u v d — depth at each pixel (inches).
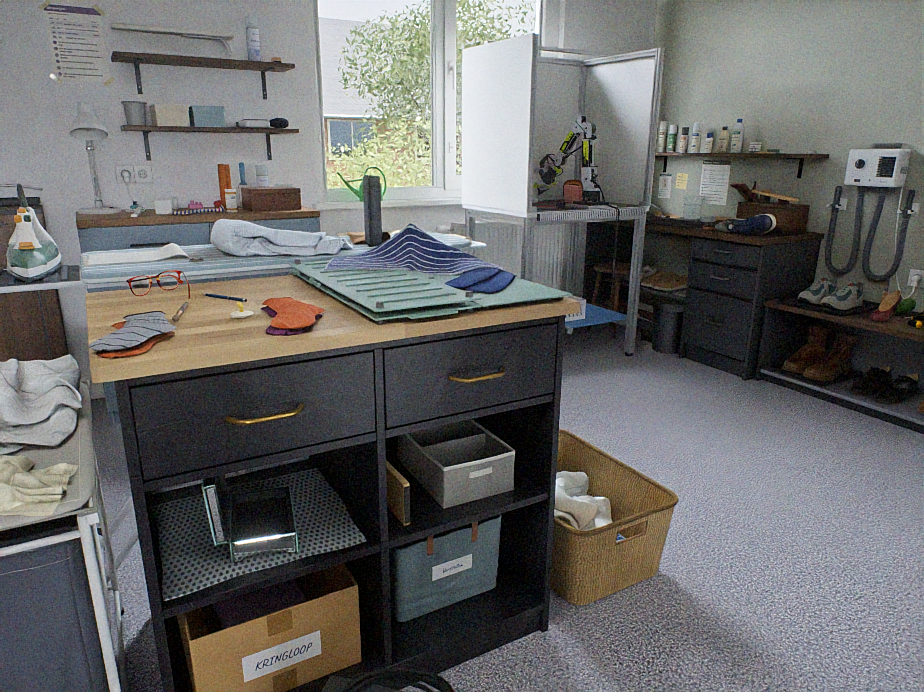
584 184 138.37
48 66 108.47
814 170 137.31
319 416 46.82
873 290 130.27
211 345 42.51
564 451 88.88
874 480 95.81
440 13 141.29
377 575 54.36
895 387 119.18
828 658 62.10
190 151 122.34
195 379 41.79
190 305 53.22
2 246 107.13
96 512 39.27
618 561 69.22
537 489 61.24
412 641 59.11
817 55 133.41
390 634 55.49
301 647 53.20
